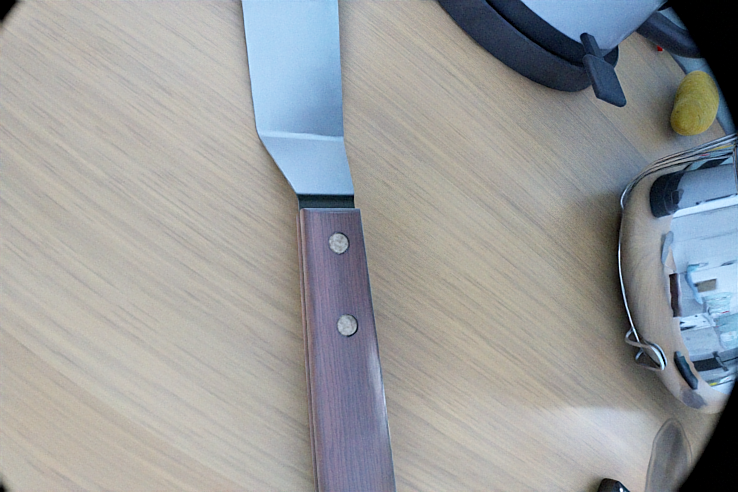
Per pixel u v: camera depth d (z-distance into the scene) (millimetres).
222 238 128
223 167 135
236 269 127
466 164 179
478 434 144
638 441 177
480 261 166
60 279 107
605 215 212
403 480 128
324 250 113
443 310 153
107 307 110
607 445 168
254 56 147
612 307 193
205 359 116
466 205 172
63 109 119
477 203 175
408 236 156
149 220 121
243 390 118
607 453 166
